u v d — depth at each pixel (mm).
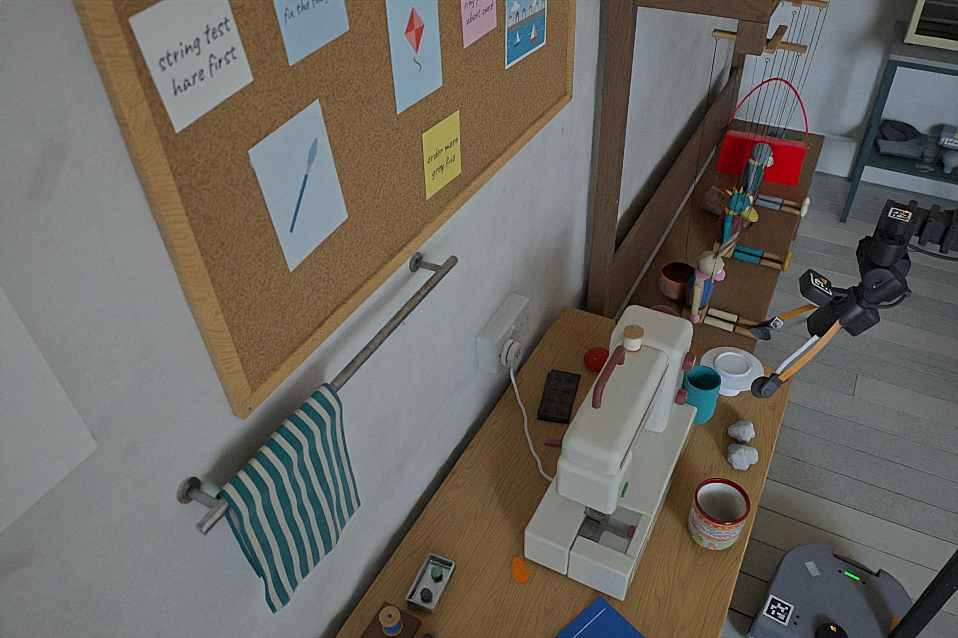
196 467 708
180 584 736
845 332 2613
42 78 457
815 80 3306
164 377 635
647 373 1050
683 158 2171
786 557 1751
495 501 1228
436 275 955
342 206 783
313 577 992
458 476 1273
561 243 1560
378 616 1062
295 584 831
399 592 1104
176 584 730
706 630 1035
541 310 1571
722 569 1109
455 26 885
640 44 1665
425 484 1263
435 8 830
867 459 2163
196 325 653
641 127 1892
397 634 1039
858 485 2091
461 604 1084
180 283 617
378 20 744
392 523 1183
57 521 571
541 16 1099
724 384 1342
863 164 2973
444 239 1054
